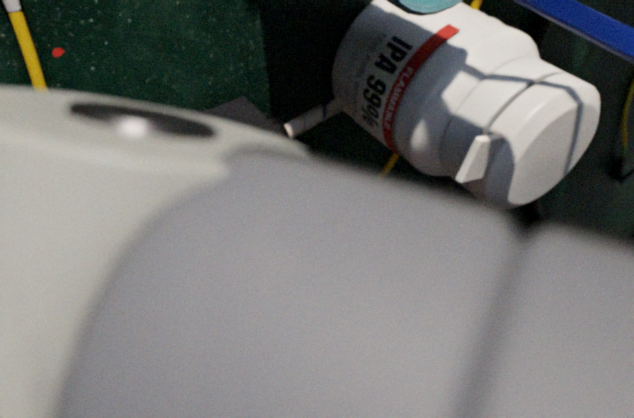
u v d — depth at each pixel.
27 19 0.178
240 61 0.230
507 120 0.196
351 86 0.244
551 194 0.478
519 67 0.206
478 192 0.213
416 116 0.217
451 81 0.209
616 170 0.512
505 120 0.196
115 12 0.191
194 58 0.217
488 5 0.293
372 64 0.232
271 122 0.225
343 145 0.296
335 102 0.245
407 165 0.339
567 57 0.364
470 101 0.206
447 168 0.222
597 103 0.206
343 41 0.246
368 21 0.239
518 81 0.201
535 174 0.210
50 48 0.186
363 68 0.236
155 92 0.217
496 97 0.201
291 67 0.246
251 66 0.234
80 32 0.189
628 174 0.503
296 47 0.241
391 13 0.234
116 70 0.203
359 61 0.238
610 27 0.143
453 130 0.210
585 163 0.477
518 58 0.212
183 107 0.228
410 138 0.223
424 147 0.222
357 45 0.241
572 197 0.506
